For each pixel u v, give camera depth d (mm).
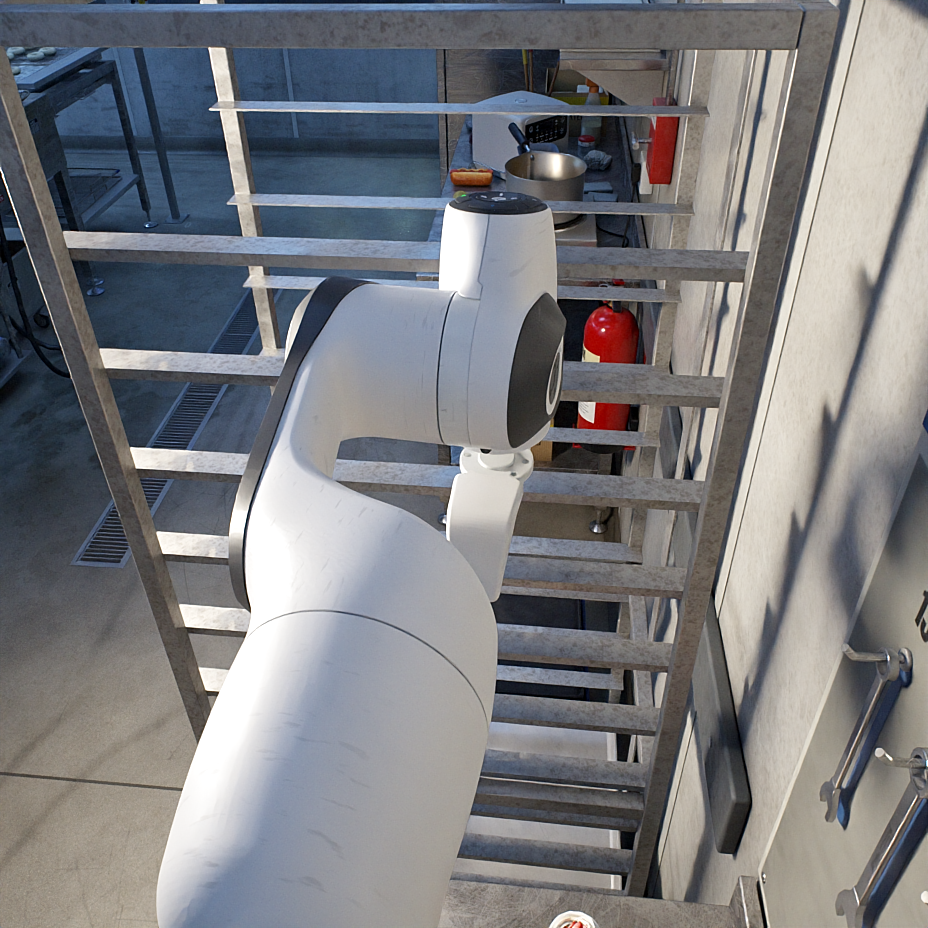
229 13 615
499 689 2116
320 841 251
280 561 349
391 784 269
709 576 885
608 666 1025
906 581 578
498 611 2320
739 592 1103
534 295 531
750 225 1130
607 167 2938
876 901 604
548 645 1041
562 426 2869
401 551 337
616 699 1797
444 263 571
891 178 671
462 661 317
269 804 256
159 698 2336
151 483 3088
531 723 1110
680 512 1437
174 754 2197
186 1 5397
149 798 2101
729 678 1137
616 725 1096
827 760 714
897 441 639
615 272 724
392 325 505
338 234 4825
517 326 497
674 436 1563
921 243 612
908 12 652
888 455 654
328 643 296
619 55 2003
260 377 834
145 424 3378
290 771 263
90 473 3136
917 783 520
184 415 3441
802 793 774
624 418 2273
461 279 556
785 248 668
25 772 2165
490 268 520
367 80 5589
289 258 753
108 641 2500
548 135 2792
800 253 896
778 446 953
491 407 498
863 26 746
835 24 573
